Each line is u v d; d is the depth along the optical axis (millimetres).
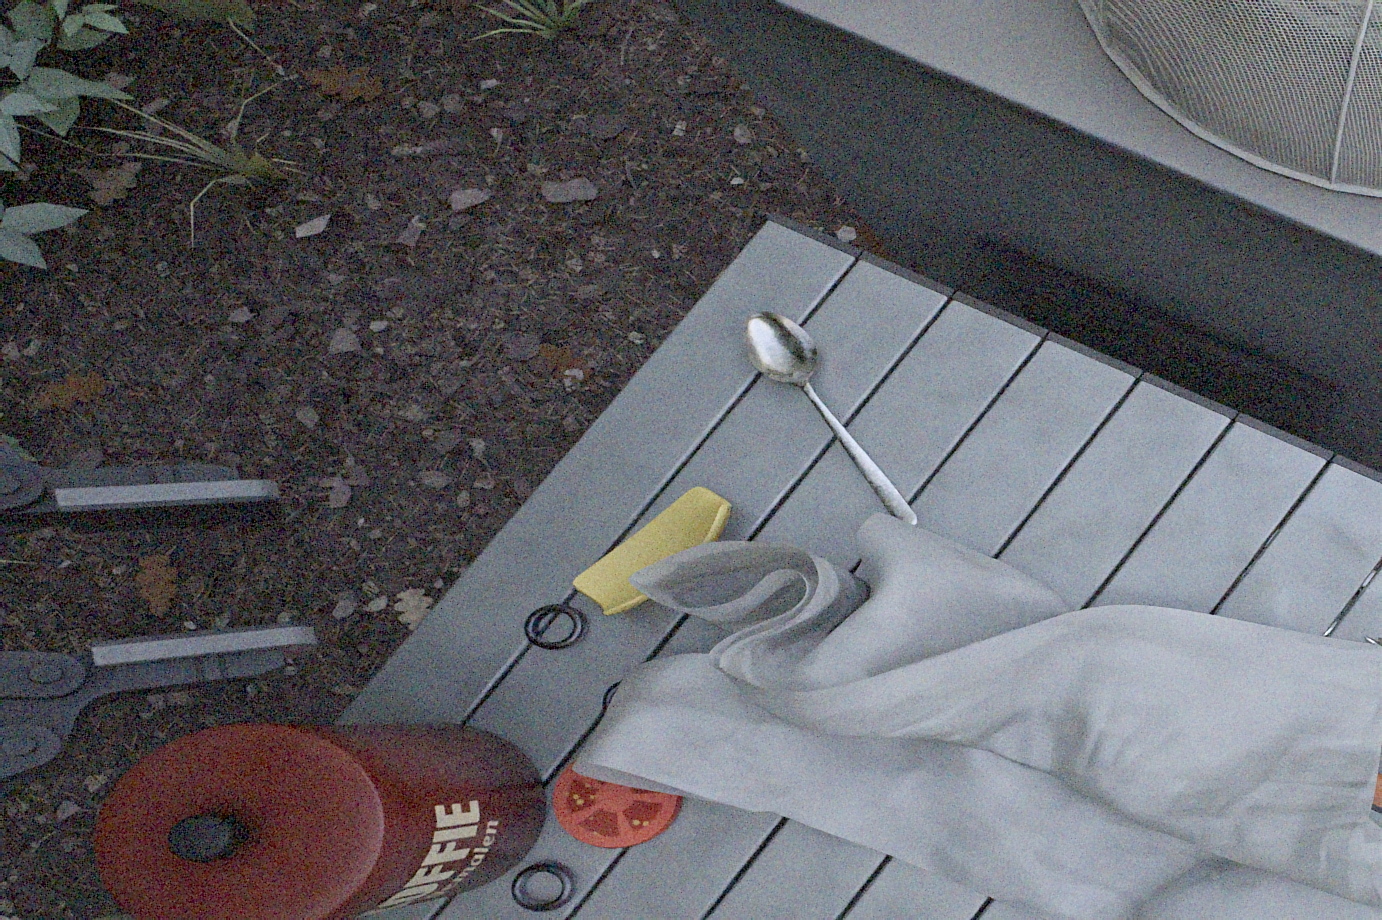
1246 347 884
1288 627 574
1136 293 873
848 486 584
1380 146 586
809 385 576
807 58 685
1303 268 676
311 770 458
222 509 305
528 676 571
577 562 578
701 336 594
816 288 597
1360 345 769
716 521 554
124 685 283
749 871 559
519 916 556
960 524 581
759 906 557
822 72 697
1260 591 577
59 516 290
